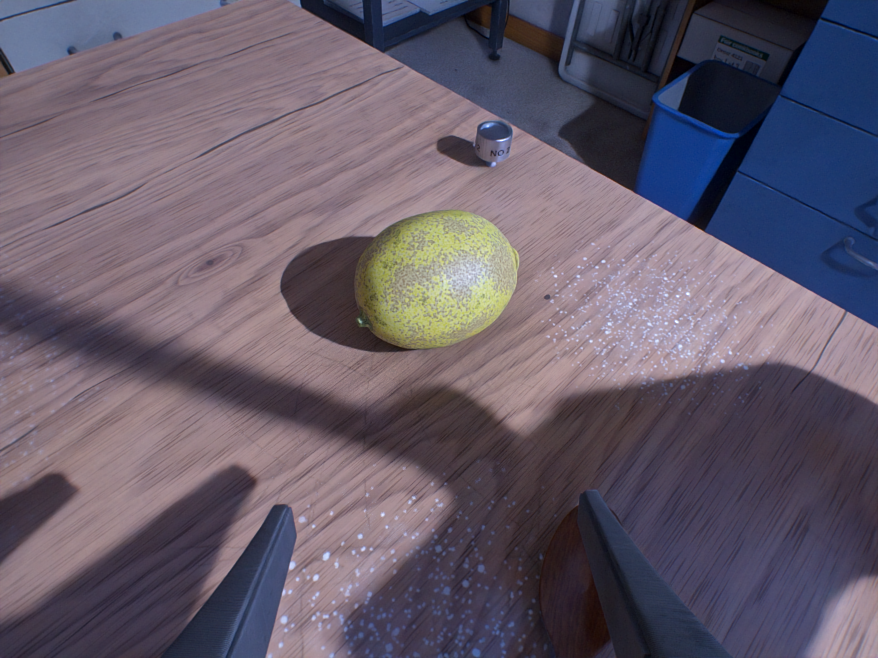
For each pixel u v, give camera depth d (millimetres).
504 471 278
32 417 286
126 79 489
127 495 263
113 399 294
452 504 267
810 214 1288
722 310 351
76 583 239
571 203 409
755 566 255
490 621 236
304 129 453
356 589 242
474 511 265
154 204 390
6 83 477
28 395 293
